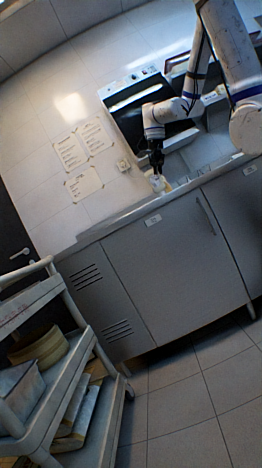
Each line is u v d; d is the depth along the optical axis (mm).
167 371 1144
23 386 544
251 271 1068
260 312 1174
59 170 1795
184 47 1553
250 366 852
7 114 1772
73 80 1683
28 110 1751
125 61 1621
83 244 1110
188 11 1488
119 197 1778
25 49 1509
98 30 1594
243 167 1009
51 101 1724
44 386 631
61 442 654
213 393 827
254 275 1068
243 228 1046
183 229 1076
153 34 1559
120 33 1583
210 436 634
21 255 1610
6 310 565
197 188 1046
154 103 902
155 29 1549
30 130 1773
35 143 1784
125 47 1601
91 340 944
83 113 1716
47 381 683
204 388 884
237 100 553
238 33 456
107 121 1708
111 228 1088
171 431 740
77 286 1161
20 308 625
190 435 680
